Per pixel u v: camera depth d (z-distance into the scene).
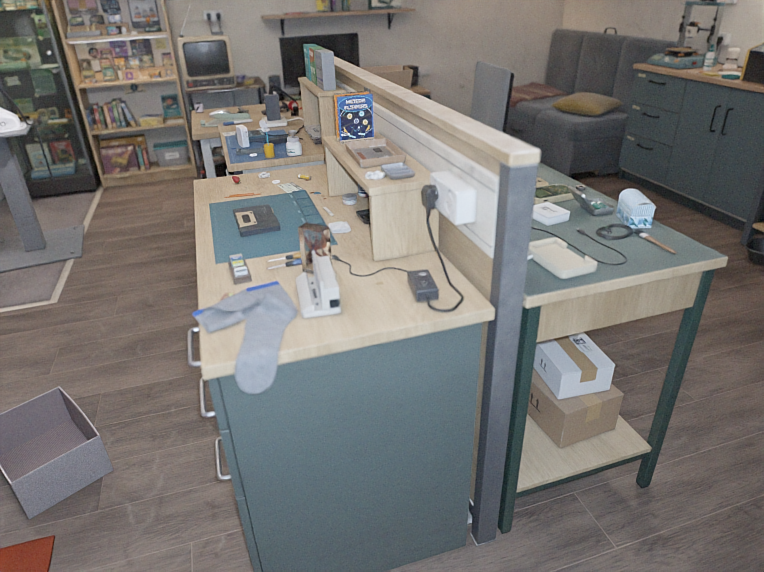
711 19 3.559
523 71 5.131
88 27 3.723
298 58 4.322
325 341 1.000
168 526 1.530
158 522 1.543
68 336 2.397
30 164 4.212
